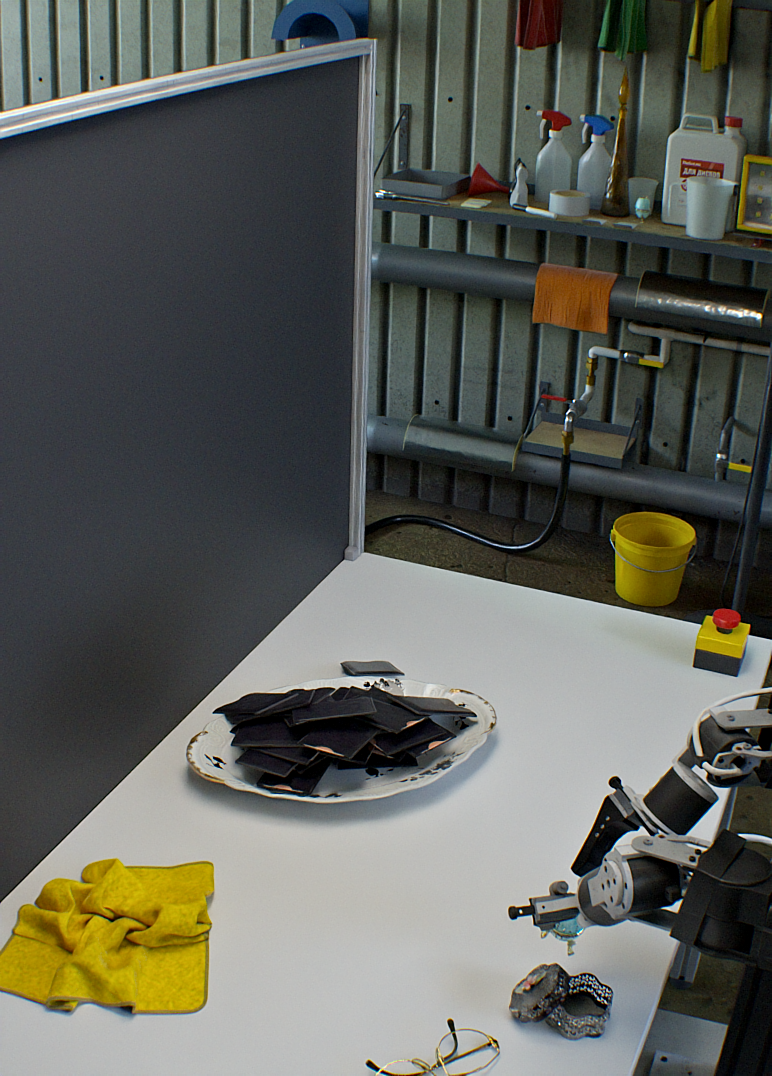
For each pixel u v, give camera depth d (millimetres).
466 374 3884
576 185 3519
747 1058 1323
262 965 1360
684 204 3271
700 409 3637
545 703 1826
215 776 1596
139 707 1651
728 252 3153
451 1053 1245
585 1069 1236
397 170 3707
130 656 1605
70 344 1356
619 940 1403
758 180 2882
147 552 1595
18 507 1330
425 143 3647
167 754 1697
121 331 1442
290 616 2026
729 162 3184
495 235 3672
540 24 3158
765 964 1048
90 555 1477
